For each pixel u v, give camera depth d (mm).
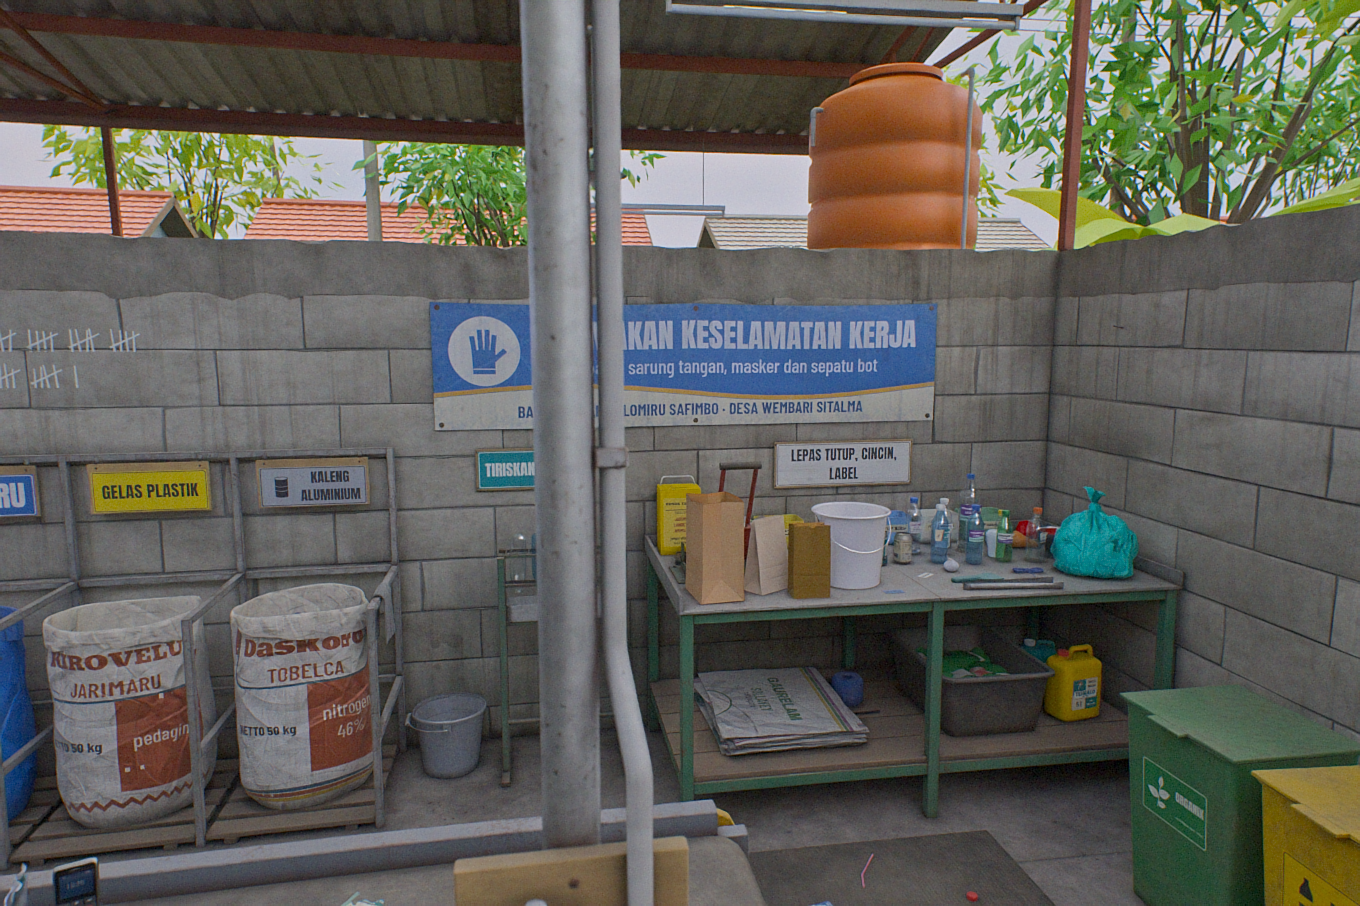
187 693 2907
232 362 3353
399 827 3081
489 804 3220
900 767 3084
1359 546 2525
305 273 3353
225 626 3481
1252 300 2857
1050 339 3903
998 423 3916
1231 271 2937
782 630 3880
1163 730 2536
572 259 644
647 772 671
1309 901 2110
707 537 2904
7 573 3328
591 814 711
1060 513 3890
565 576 675
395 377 3458
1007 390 3902
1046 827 3080
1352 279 2523
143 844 2955
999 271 3819
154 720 3027
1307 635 2694
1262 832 2358
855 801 3234
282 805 3116
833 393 3758
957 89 4004
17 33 5220
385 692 3622
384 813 3170
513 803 3225
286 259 3336
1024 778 3407
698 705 3513
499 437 3558
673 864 702
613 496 682
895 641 3592
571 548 673
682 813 1591
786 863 2856
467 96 6400
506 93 6322
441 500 3553
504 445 3566
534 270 649
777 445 3746
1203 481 3074
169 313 3296
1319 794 2131
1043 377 3922
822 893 2708
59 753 2999
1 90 6207
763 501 3782
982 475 3937
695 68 5884
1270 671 2832
